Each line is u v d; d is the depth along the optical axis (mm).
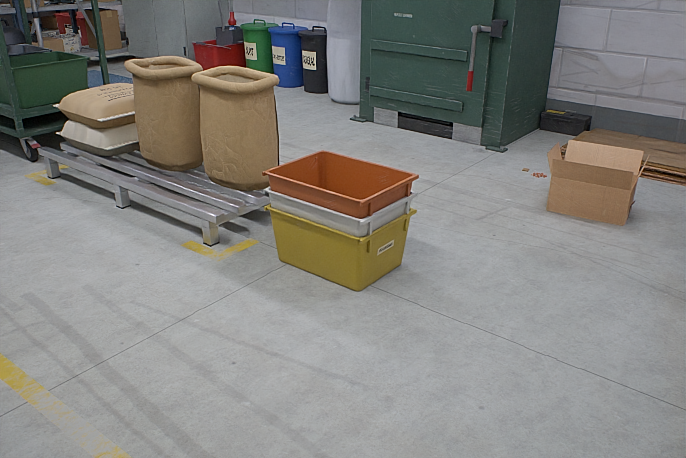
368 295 1933
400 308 1867
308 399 1496
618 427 1420
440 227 2393
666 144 3161
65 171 2918
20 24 4624
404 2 3307
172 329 1756
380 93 3576
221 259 2138
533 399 1503
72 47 5085
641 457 1338
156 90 2411
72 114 2717
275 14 4760
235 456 1329
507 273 2069
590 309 1872
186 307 1861
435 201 2629
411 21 3318
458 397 1507
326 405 1477
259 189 2375
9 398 1489
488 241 2286
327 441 1372
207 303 1882
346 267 1929
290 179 1938
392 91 3520
